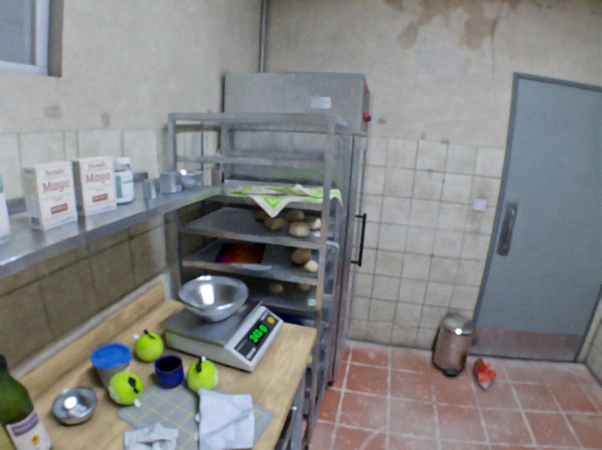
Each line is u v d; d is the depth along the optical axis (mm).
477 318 2335
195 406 819
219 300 1183
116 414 752
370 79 2107
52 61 773
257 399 871
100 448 641
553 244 2068
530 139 1946
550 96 1841
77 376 860
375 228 2356
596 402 1788
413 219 2276
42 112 739
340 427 1760
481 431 1685
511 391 1993
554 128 1886
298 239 1286
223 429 720
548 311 2187
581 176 1910
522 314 2243
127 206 803
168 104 1287
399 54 2021
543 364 2246
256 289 1542
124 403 760
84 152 908
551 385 2006
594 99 1763
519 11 1754
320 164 1168
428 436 1681
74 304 919
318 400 1782
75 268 919
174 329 1001
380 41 2026
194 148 1528
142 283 1254
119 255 1114
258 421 790
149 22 1077
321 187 1616
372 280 2461
